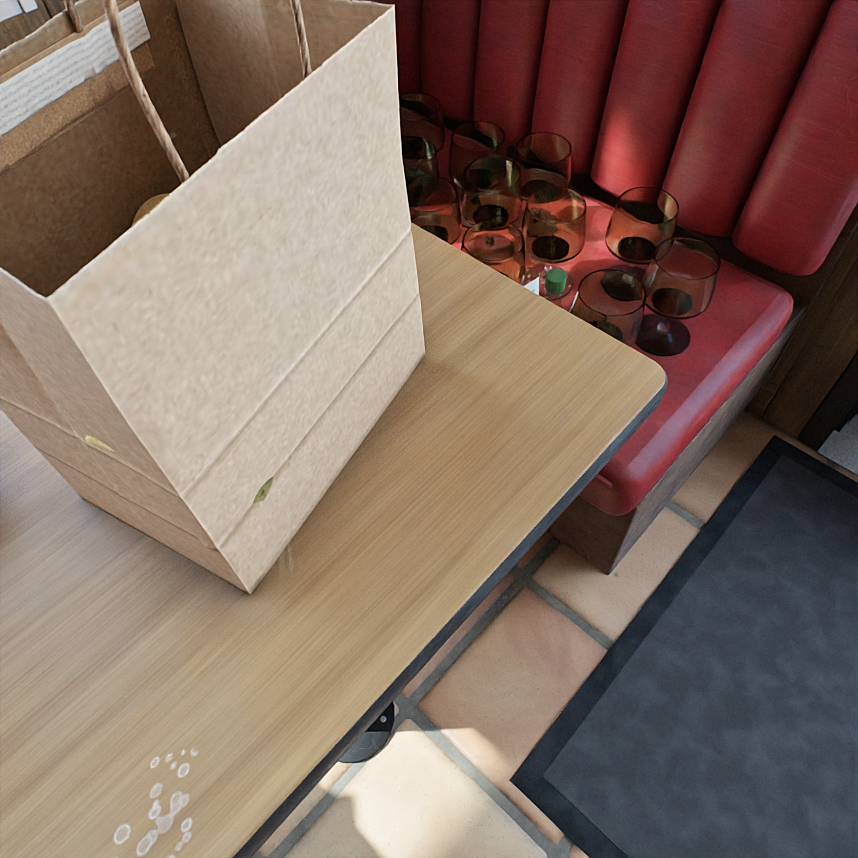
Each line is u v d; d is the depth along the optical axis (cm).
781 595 125.6
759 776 108.7
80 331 29.2
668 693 116.5
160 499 43.4
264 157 35.3
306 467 52.1
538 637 123.8
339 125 40.1
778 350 125.4
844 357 126.0
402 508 55.5
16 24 99.4
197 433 39.3
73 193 46.9
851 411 140.3
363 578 52.2
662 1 96.5
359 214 46.2
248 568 49.8
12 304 31.3
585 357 64.0
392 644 49.1
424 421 60.5
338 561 53.1
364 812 108.8
